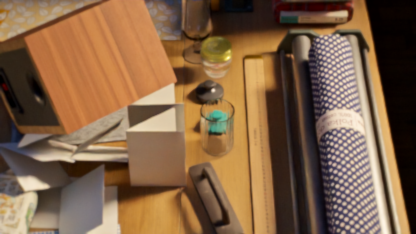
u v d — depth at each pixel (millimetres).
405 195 2961
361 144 1740
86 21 1680
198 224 1761
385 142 1900
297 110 1970
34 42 1638
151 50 1734
